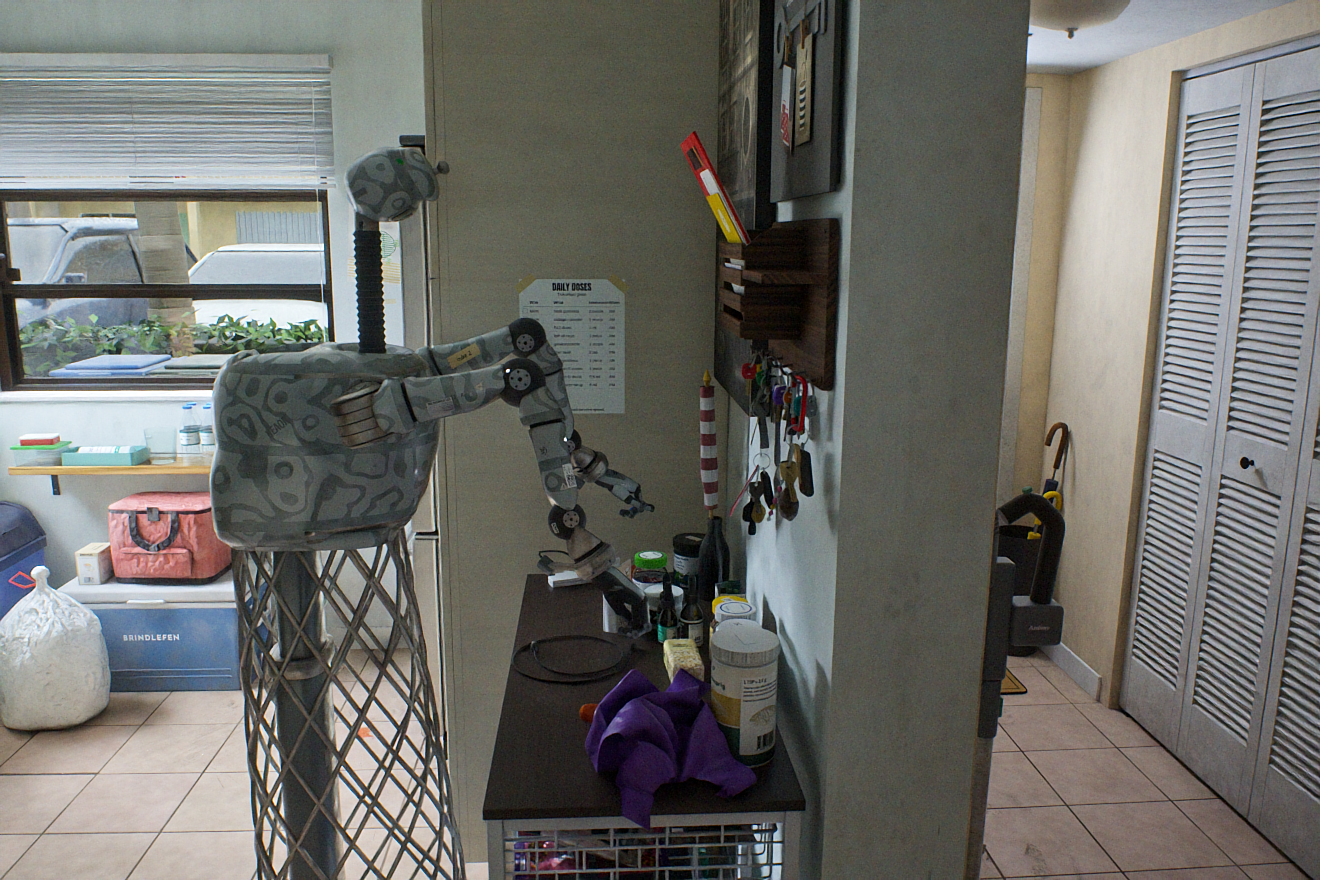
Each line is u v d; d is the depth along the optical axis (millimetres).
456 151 2005
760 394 1464
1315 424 2405
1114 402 3301
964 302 1151
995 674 1619
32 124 3322
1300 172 2469
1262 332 2623
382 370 1520
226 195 3553
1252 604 2655
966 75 1101
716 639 1341
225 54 3304
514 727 1443
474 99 1988
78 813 2677
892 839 1282
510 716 1476
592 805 1245
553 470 1452
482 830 2301
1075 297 3566
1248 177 2647
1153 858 2524
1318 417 2397
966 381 1170
